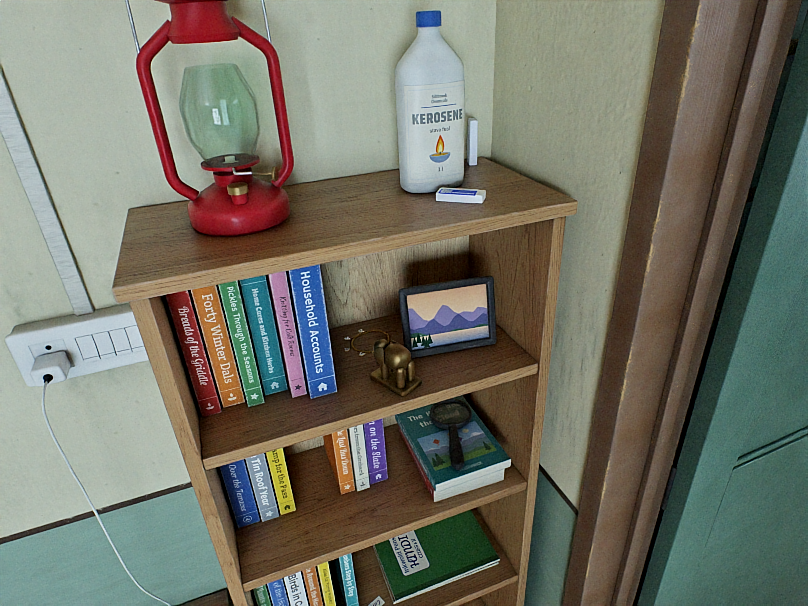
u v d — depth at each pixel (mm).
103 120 719
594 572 952
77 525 988
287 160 694
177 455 999
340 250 627
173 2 563
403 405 793
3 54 651
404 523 926
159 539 1072
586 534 915
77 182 740
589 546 915
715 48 539
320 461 1060
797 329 792
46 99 686
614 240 704
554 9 715
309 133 824
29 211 735
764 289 690
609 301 740
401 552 1176
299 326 743
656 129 589
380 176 863
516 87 837
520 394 943
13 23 641
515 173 845
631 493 875
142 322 590
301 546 895
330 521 936
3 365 814
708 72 550
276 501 979
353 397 805
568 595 1027
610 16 627
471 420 1072
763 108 600
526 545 1084
